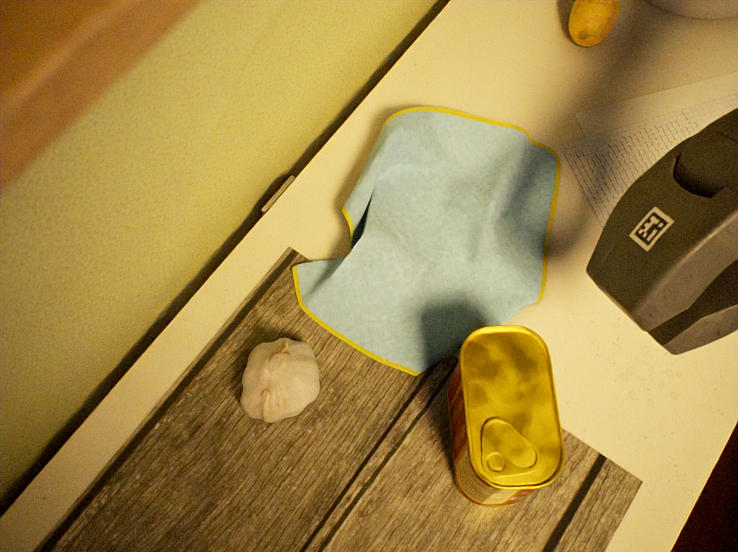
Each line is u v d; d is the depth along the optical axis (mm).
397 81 702
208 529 544
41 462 606
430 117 657
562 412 585
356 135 678
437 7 793
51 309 498
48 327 506
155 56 444
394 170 660
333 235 639
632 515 556
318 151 736
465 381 508
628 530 552
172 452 564
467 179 657
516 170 654
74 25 157
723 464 1309
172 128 500
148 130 479
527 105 695
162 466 560
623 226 469
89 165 448
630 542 549
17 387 515
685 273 425
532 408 501
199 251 636
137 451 564
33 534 541
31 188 416
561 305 619
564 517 553
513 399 503
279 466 562
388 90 698
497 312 608
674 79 711
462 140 668
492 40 723
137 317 607
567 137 682
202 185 577
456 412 543
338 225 642
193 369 590
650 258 439
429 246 634
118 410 577
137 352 643
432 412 581
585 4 687
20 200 414
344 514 550
